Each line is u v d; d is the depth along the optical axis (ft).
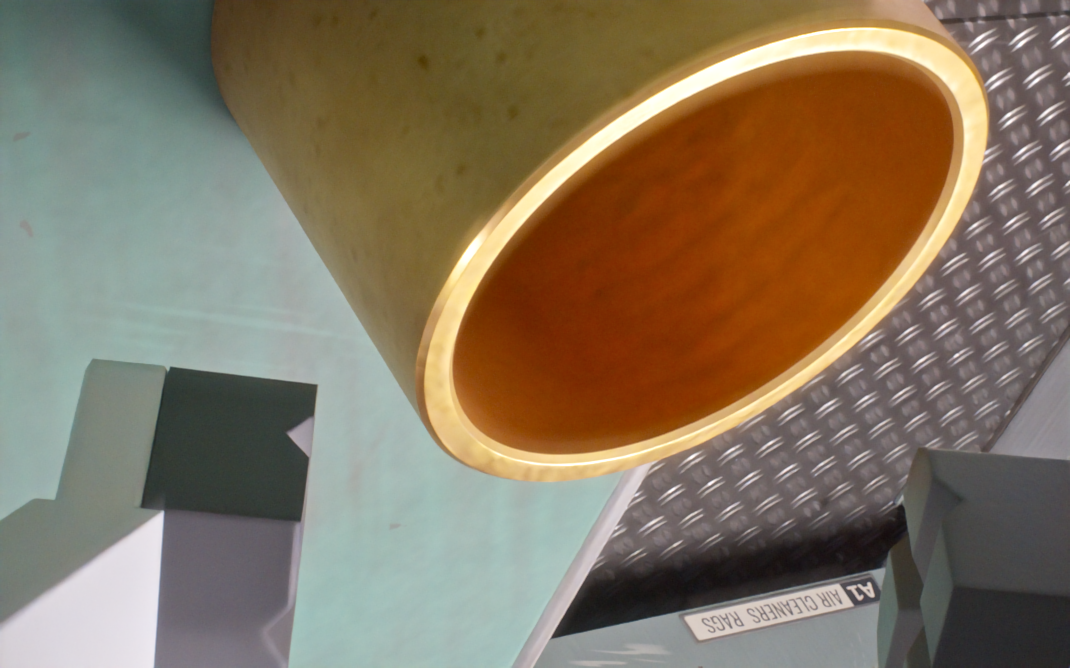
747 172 0.829
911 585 0.623
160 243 0.834
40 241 0.807
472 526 1.044
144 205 0.817
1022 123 7.181
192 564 0.568
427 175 0.695
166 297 0.854
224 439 0.581
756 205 0.825
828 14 0.687
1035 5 6.801
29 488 0.894
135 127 0.790
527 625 1.123
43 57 0.752
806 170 0.815
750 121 0.830
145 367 0.599
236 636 0.578
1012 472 0.605
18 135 0.770
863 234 0.800
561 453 0.779
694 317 0.820
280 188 0.771
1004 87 7.011
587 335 0.817
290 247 0.865
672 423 0.801
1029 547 0.584
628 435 0.795
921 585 0.620
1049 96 7.145
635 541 7.864
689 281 0.825
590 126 0.671
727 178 0.832
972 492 0.597
